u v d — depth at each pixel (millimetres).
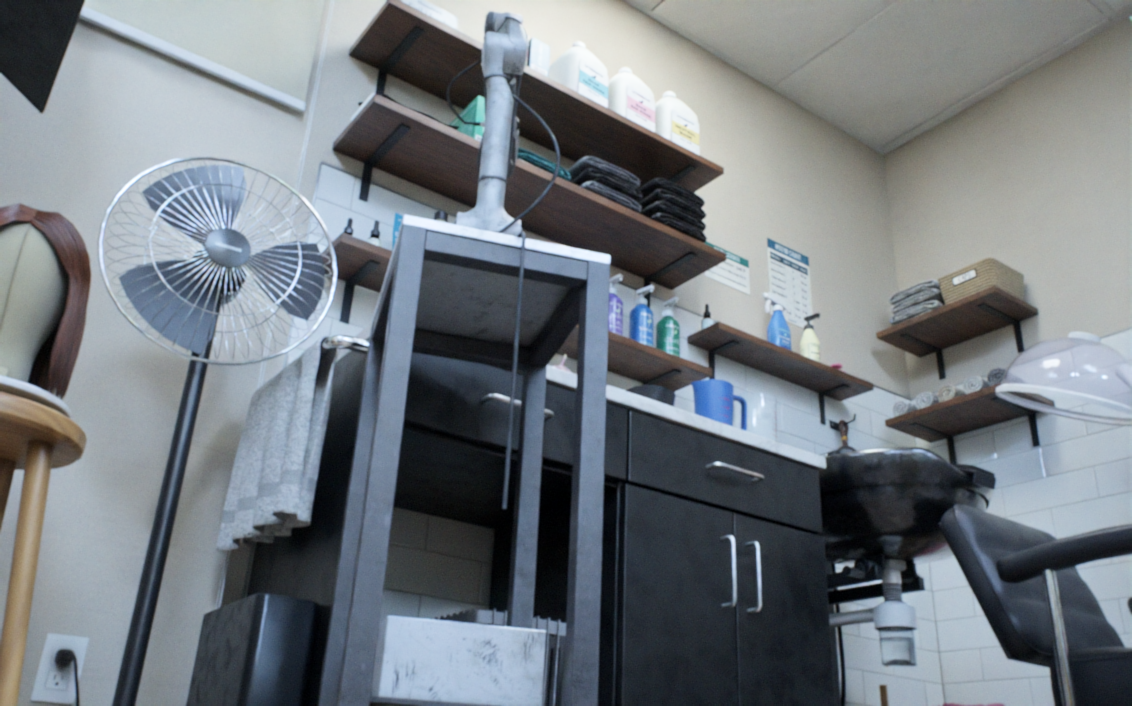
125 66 2179
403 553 2197
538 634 1287
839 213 3699
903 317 3460
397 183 2519
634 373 2741
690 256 2803
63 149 2038
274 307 2204
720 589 2029
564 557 2065
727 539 2061
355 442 1597
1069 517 2978
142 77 2195
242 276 1849
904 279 3760
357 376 1781
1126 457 2889
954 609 3204
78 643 1761
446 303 1609
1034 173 3419
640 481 1995
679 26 3421
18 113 2007
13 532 1761
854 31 3405
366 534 1206
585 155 2899
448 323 1676
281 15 2450
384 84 2591
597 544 1289
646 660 1859
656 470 2030
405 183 2534
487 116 1687
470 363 1840
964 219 3609
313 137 2413
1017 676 2972
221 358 2093
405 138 2372
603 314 1431
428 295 1586
